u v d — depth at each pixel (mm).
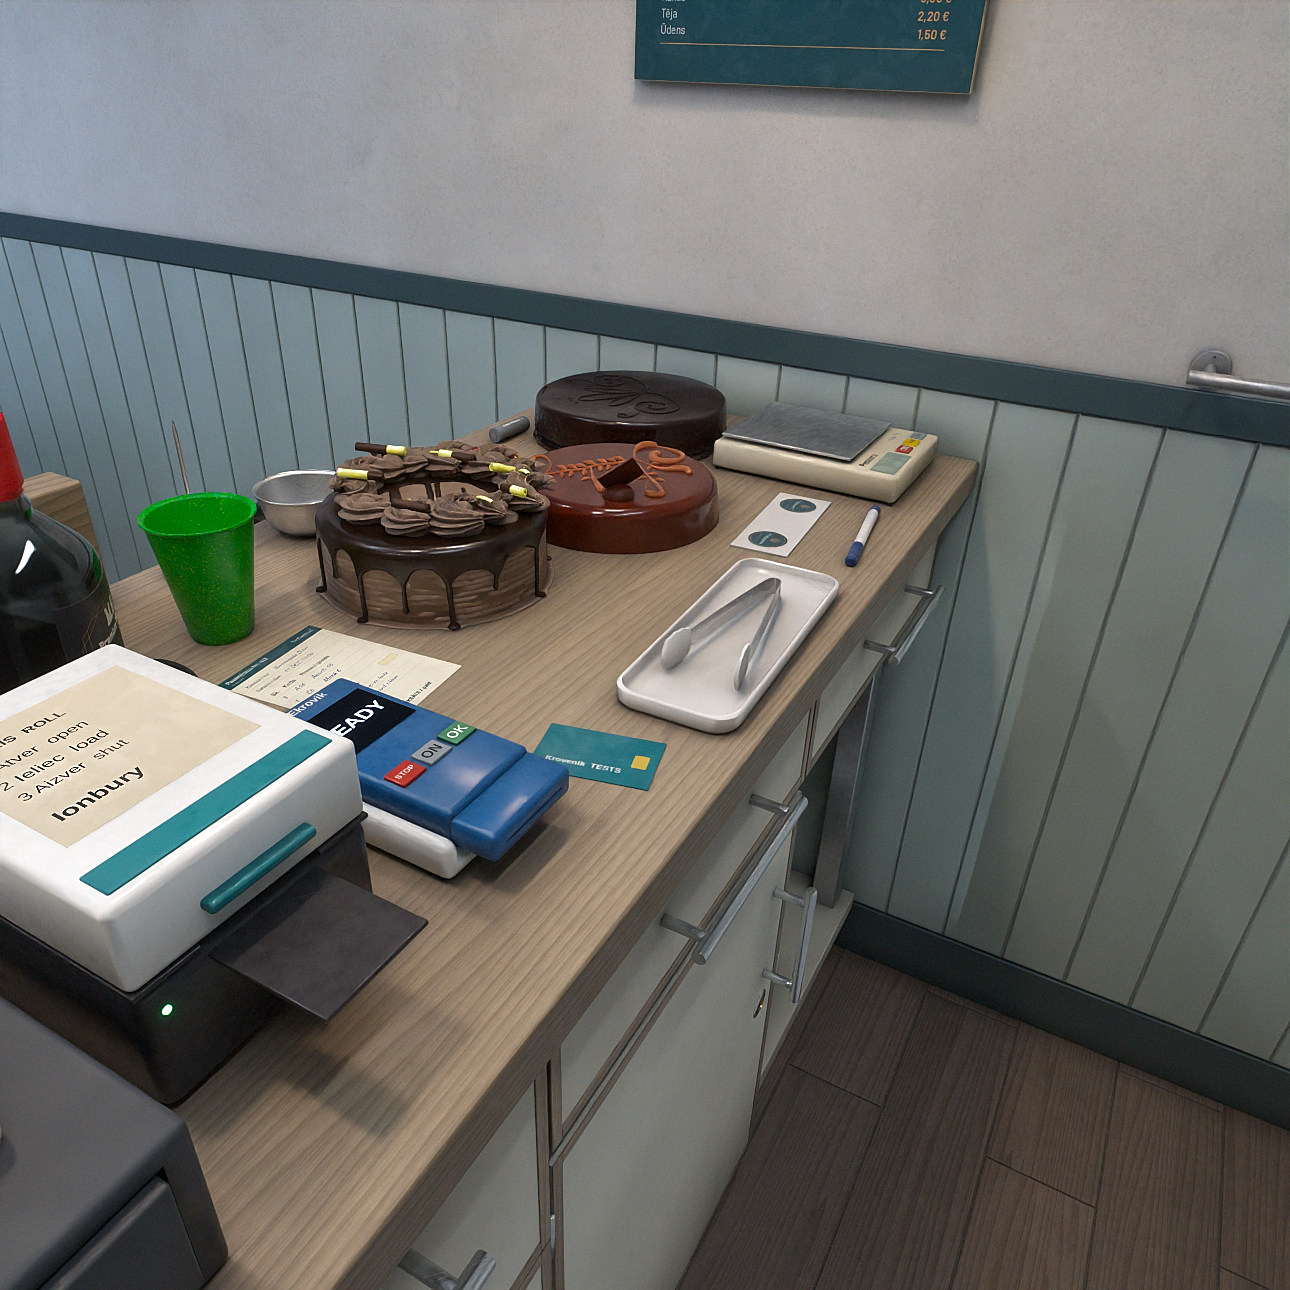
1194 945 1386
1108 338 1113
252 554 770
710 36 1163
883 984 1647
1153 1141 1417
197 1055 433
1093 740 1326
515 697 733
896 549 991
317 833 465
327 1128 431
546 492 973
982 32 1037
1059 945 1496
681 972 785
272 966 418
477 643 800
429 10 1337
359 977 415
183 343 1865
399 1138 428
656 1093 818
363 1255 389
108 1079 349
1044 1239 1290
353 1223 396
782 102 1171
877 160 1149
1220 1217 1326
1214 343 1066
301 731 474
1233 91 967
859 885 1637
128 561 2284
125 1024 406
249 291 1723
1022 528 1249
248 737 469
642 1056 754
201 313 1807
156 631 798
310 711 625
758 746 695
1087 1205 1334
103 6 1609
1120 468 1162
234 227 1680
